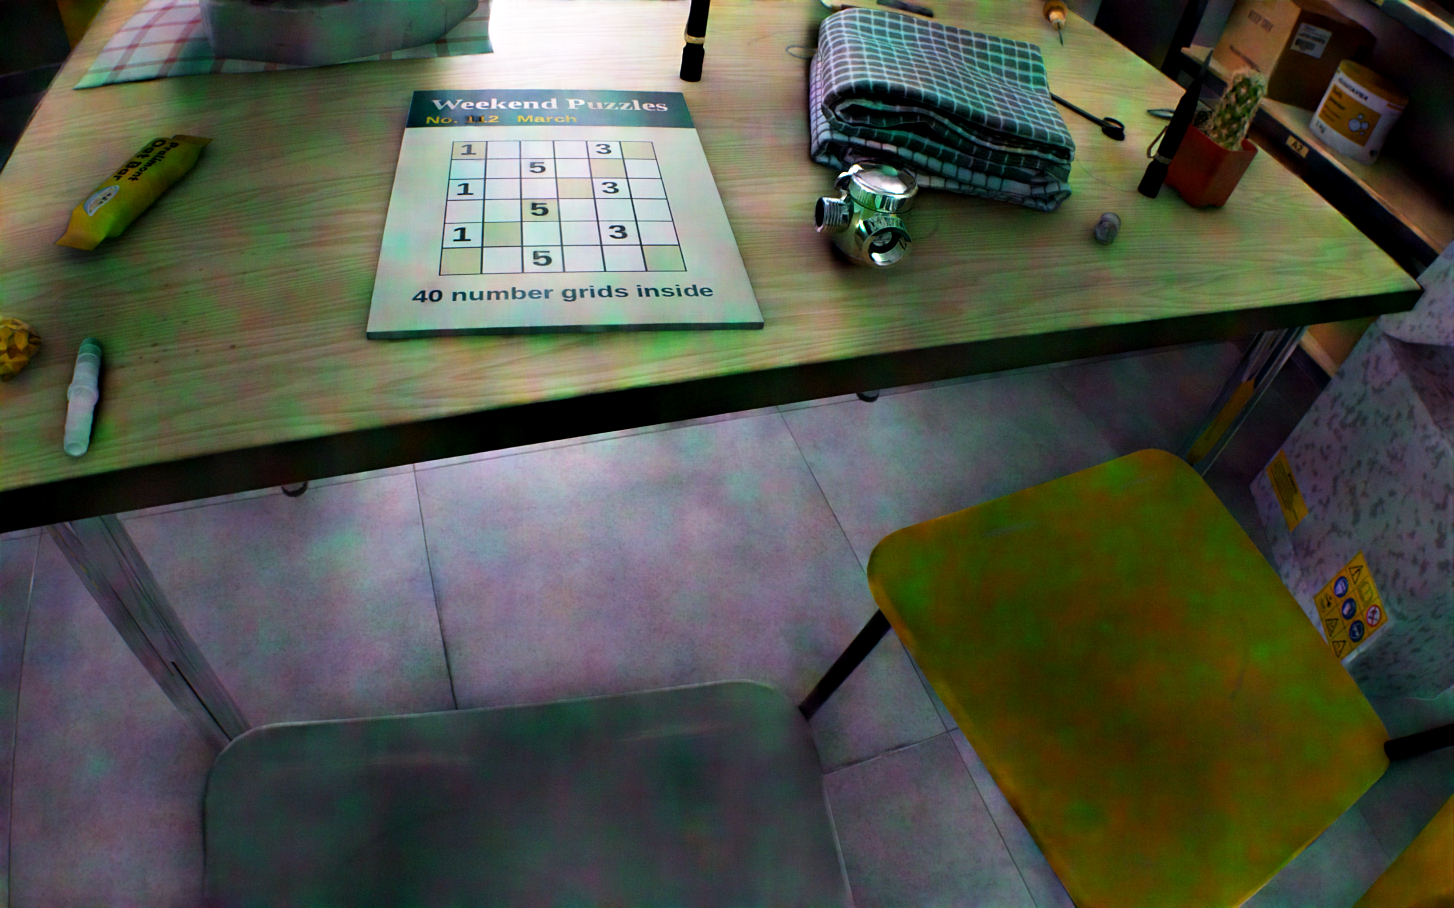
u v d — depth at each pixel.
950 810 1.008
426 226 0.438
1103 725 0.603
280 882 0.447
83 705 0.908
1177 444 1.555
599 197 0.478
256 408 0.343
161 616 0.469
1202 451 0.819
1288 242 0.614
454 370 0.375
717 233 0.468
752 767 0.551
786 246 0.478
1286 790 0.575
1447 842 0.324
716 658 1.119
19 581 0.999
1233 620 0.689
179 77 0.547
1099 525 0.745
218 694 0.553
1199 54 1.820
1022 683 0.622
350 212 0.448
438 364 0.376
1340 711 0.632
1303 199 0.691
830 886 0.501
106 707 0.915
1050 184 0.545
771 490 1.331
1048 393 1.596
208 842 0.453
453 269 0.416
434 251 0.424
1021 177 0.528
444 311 0.393
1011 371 1.626
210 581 1.068
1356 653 1.112
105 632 0.983
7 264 0.384
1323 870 0.976
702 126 0.566
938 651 0.633
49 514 0.308
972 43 0.576
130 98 0.520
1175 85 0.839
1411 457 1.067
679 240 0.458
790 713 0.583
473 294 0.405
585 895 0.477
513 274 0.419
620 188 0.487
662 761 0.546
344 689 1.003
